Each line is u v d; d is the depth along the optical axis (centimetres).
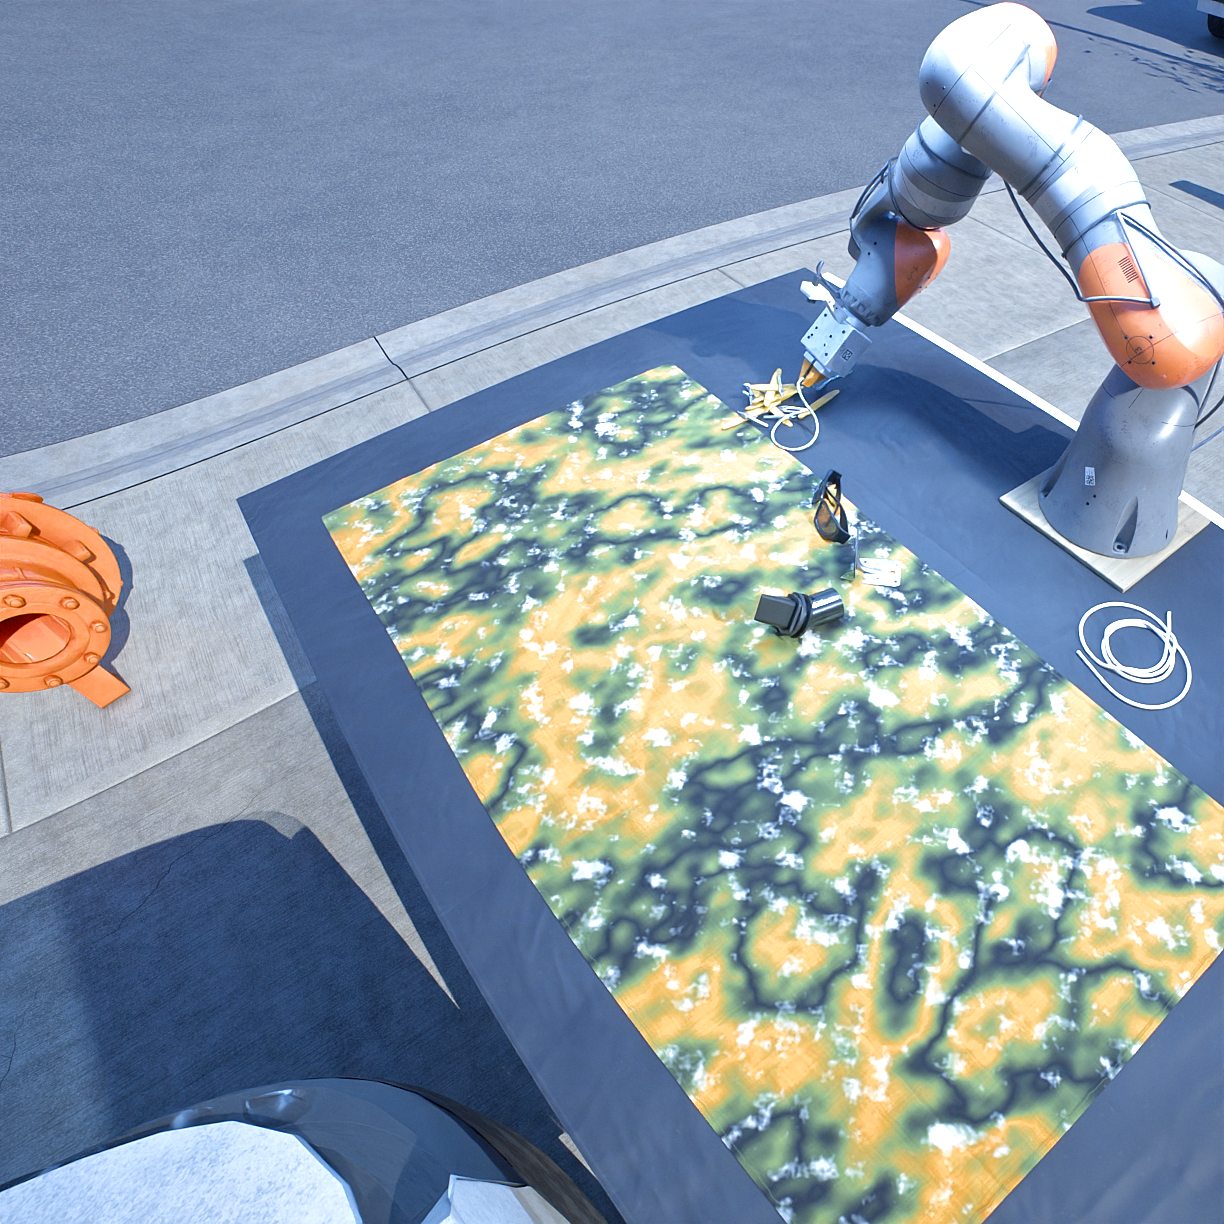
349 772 185.7
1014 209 423.8
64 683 175.2
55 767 178.7
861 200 122.4
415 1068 146.5
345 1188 60.2
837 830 93.8
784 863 90.8
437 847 88.1
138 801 175.1
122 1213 59.0
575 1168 138.9
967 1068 78.2
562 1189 92.2
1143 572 122.9
